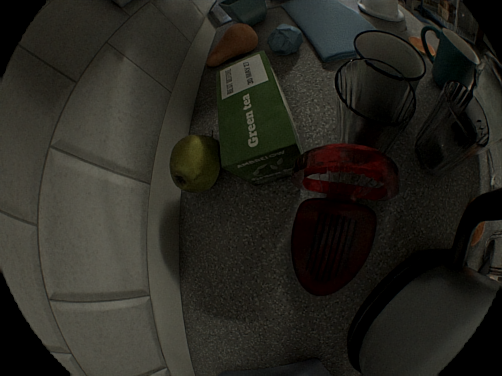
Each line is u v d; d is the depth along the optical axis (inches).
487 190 2.85
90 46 3.99
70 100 3.85
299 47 10.19
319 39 9.35
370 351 2.67
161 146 9.59
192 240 9.37
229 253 8.34
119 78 6.23
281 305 6.66
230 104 6.83
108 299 4.40
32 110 1.99
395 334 2.27
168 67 9.55
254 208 8.48
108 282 4.78
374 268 5.60
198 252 9.02
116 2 4.00
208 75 12.92
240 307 7.30
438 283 2.39
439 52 3.80
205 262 8.70
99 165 5.57
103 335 3.06
